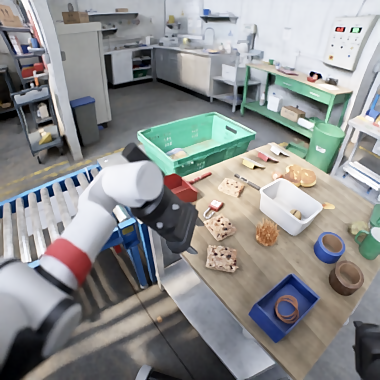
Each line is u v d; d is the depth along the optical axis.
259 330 0.538
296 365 0.462
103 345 1.130
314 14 2.494
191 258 0.715
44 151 2.772
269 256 0.723
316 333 0.519
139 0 4.458
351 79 2.486
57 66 1.863
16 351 0.185
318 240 0.713
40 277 0.265
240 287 0.639
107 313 1.288
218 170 1.080
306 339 0.509
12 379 0.184
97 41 2.465
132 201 0.402
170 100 4.220
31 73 2.907
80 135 2.744
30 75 2.913
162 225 0.455
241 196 0.945
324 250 0.679
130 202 0.410
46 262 0.284
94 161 2.572
